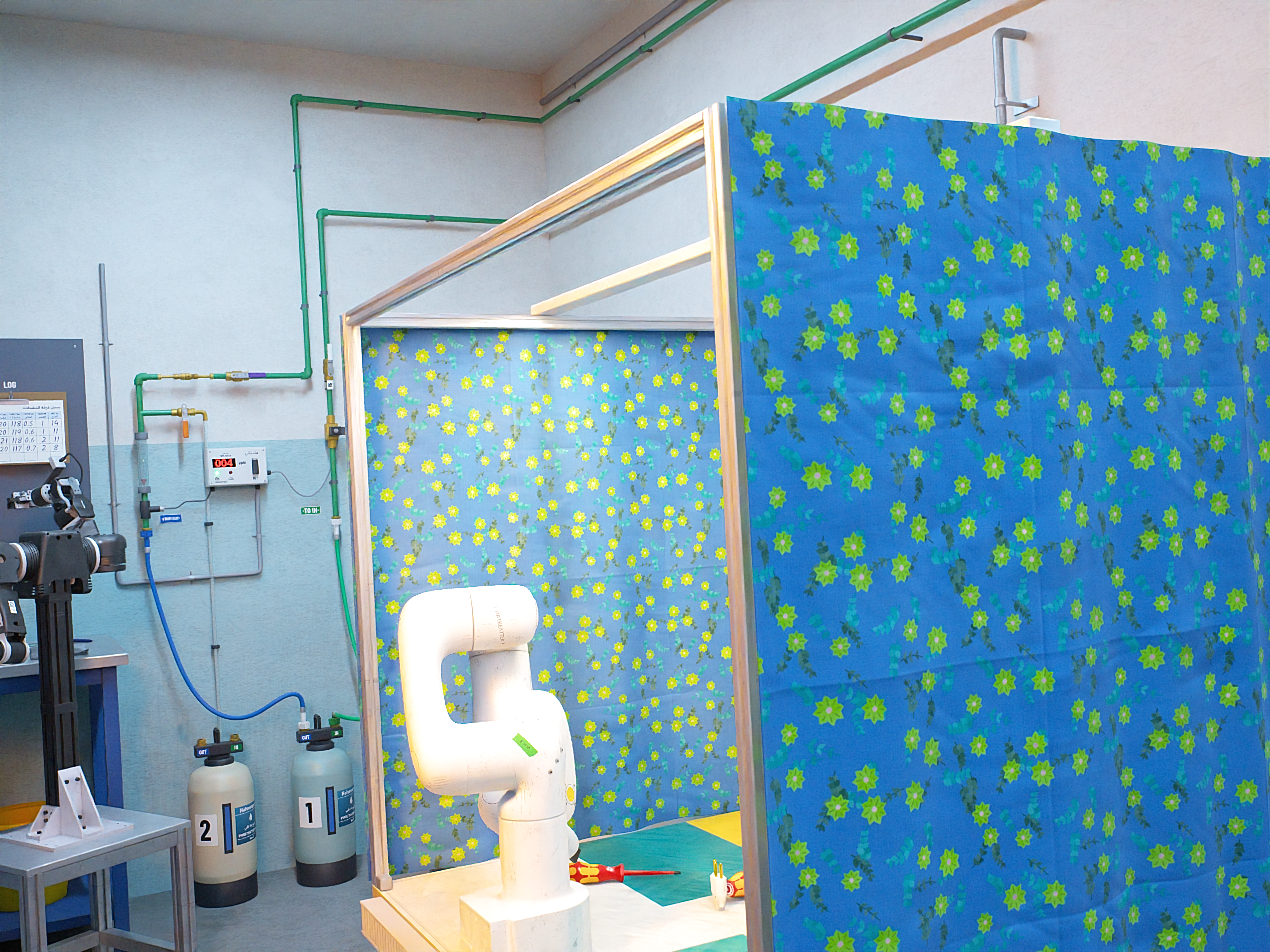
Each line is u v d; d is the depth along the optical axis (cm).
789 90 324.8
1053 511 96.1
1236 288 107.6
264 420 434.0
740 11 360.2
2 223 397.5
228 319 429.2
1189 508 104.3
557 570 192.6
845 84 319.0
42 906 287.4
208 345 425.9
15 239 399.1
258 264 434.4
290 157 440.5
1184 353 104.7
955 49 283.2
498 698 159.8
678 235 397.7
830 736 86.7
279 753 433.5
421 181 462.8
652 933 152.0
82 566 315.1
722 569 205.4
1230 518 106.3
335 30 428.6
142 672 413.5
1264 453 110.1
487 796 156.7
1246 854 106.3
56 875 290.8
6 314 397.3
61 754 312.3
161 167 420.3
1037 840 95.1
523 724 143.7
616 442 197.2
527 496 189.8
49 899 356.9
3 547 300.7
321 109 446.0
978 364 93.8
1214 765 105.3
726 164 85.7
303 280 435.1
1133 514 101.9
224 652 425.8
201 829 395.3
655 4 403.9
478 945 140.9
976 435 93.6
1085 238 100.1
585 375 195.1
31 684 342.0
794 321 86.4
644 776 198.7
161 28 418.5
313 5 405.7
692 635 203.4
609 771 195.2
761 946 85.5
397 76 459.5
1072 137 99.6
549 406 192.9
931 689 91.2
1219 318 106.3
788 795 85.8
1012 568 94.7
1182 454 104.1
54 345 401.8
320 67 446.3
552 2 413.8
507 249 124.6
